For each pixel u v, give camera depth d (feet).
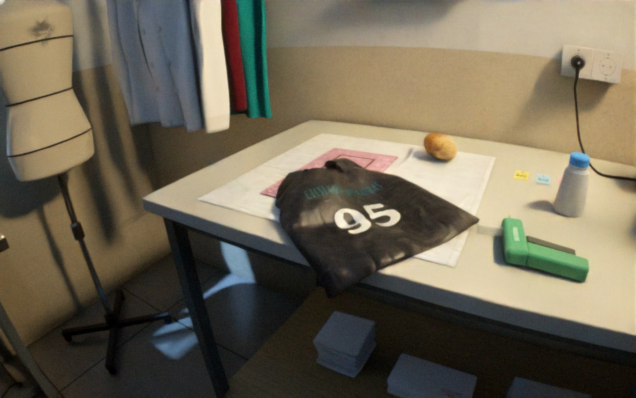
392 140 3.401
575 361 3.349
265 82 3.878
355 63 3.753
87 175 5.248
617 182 2.340
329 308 4.596
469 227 1.860
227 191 2.525
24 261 4.519
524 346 3.688
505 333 3.988
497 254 1.695
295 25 3.930
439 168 2.716
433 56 3.308
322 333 3.721
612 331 1.152
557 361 3.406
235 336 4.987
